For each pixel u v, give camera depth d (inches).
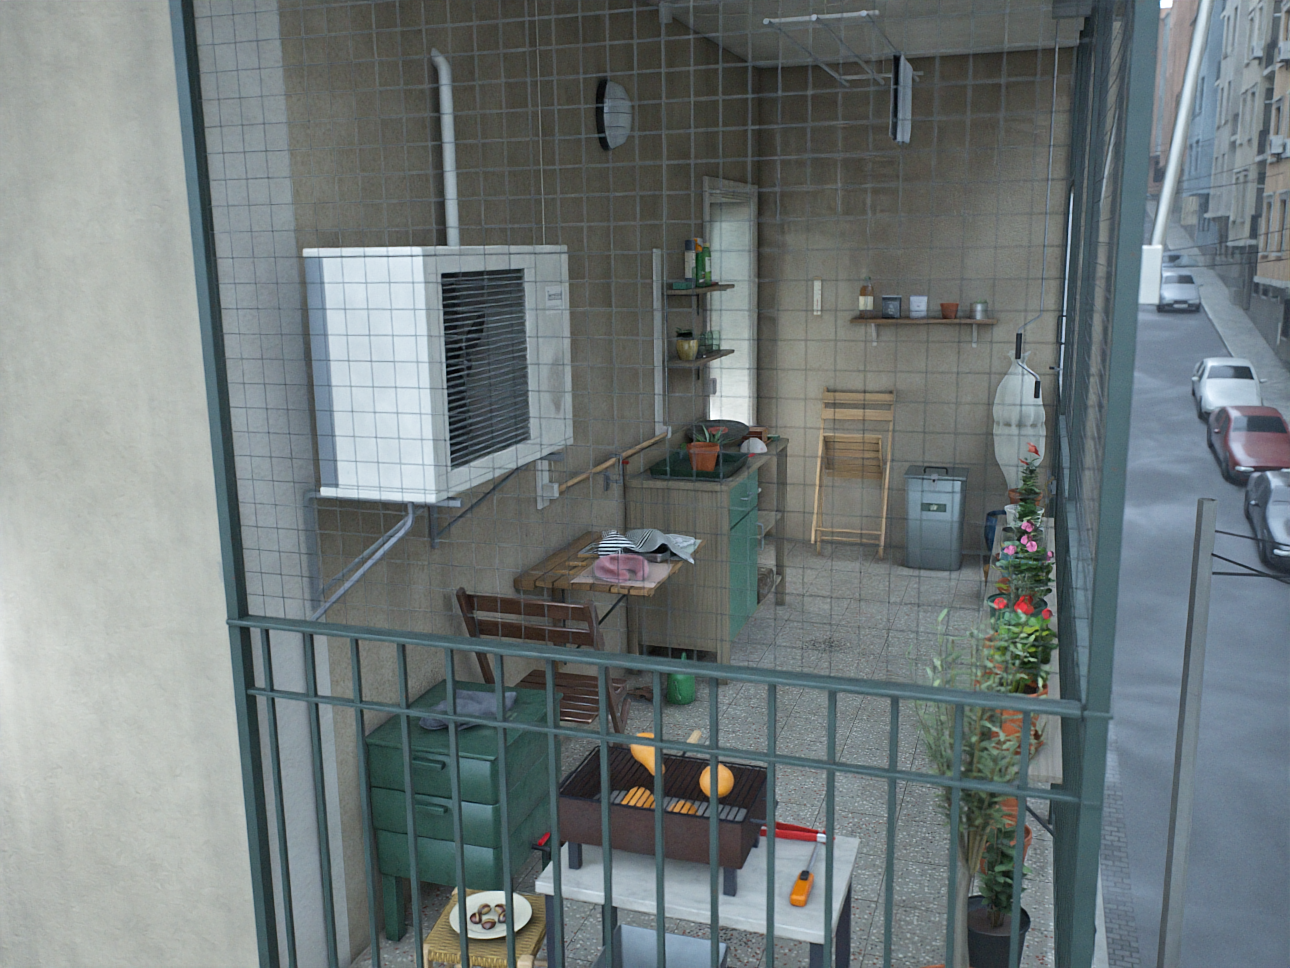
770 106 261.53
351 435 98.51
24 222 97.18
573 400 166.25
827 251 263.80
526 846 121.04
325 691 110.71
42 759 109.17
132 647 102.71
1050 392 254.12
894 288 260.58
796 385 272.33
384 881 120.06
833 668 196.67
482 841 114.26
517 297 115.71
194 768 103.16
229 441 93.51
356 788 116.82
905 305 260.53
